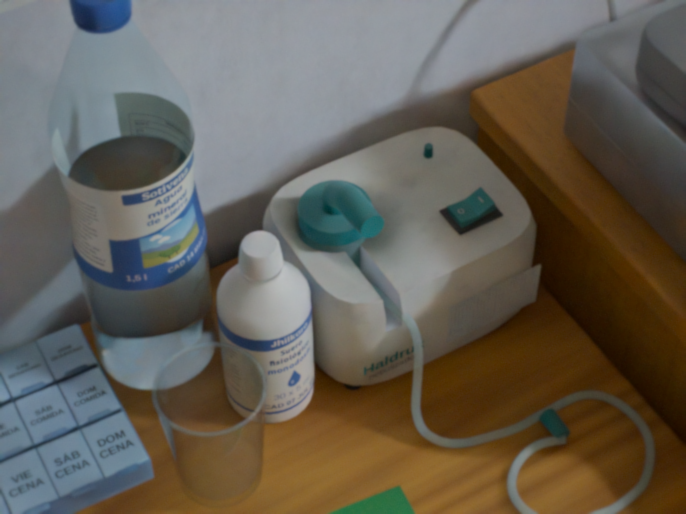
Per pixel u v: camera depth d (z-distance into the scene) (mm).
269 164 1040
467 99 1110
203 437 964
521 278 982
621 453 954
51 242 977
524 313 1033
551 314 1032
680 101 888
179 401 984
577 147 1018
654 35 895
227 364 939
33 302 1008
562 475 943
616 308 1028
